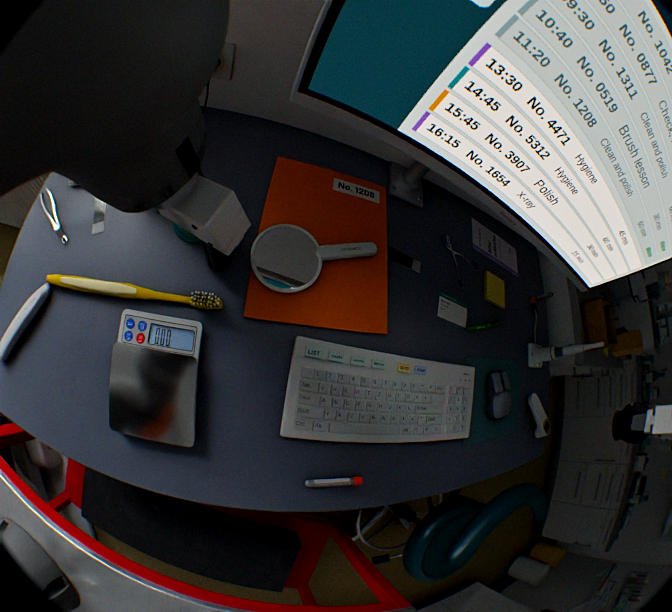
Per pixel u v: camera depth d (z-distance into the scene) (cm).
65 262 24.6
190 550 45.3
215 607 17.3
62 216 24.9
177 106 7.5
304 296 39.7
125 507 41.4
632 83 6.3
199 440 28.5
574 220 22.3
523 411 54.8
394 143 21.6
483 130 17.5
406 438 39.4
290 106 43.6
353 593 80.6
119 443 23.0
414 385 42.1
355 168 51.7
